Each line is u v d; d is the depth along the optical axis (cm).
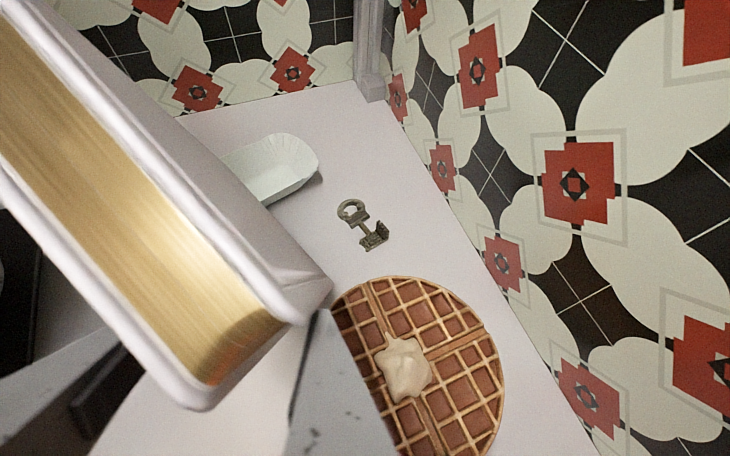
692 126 16.0
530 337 33.4
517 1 23.2
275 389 30.3
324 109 48.8
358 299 33.6
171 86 43.3
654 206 18.7
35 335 31.8
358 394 6.6
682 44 15.5
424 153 43.4
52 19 9.4
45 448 6.1
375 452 5.4
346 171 43.2
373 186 42.2
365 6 41.0
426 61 36.4
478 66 28.9
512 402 30.5
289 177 42.3
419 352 29.9
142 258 6.9
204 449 27.9
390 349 30.4
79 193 7.0
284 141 41.5
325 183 42.1
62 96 7.2
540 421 29.9
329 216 39.7
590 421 28.7
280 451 28.0
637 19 16.8
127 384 7.9
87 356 7.3
